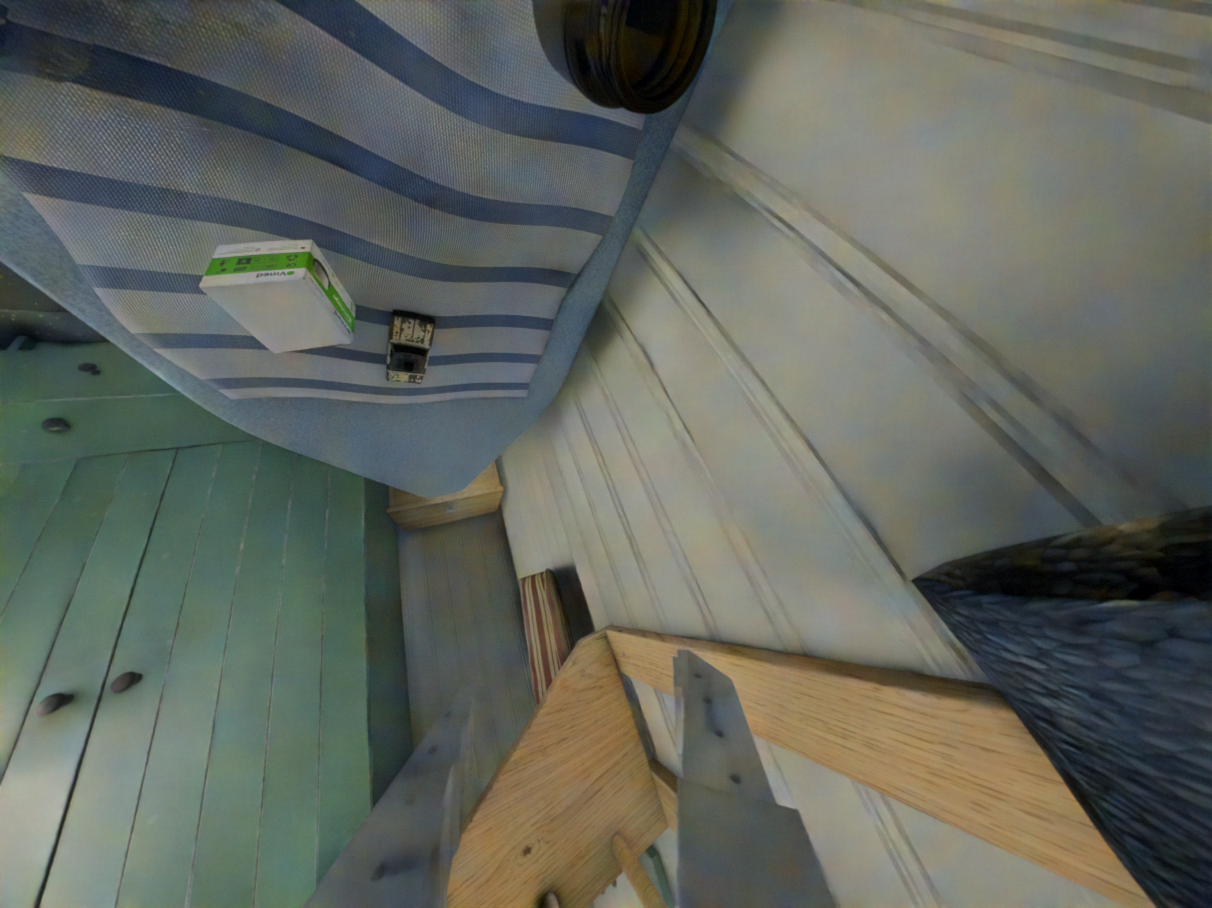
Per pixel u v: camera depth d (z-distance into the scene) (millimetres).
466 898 256
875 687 136
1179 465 77
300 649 618
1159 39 71
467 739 66
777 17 151
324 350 229
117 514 623
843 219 140
